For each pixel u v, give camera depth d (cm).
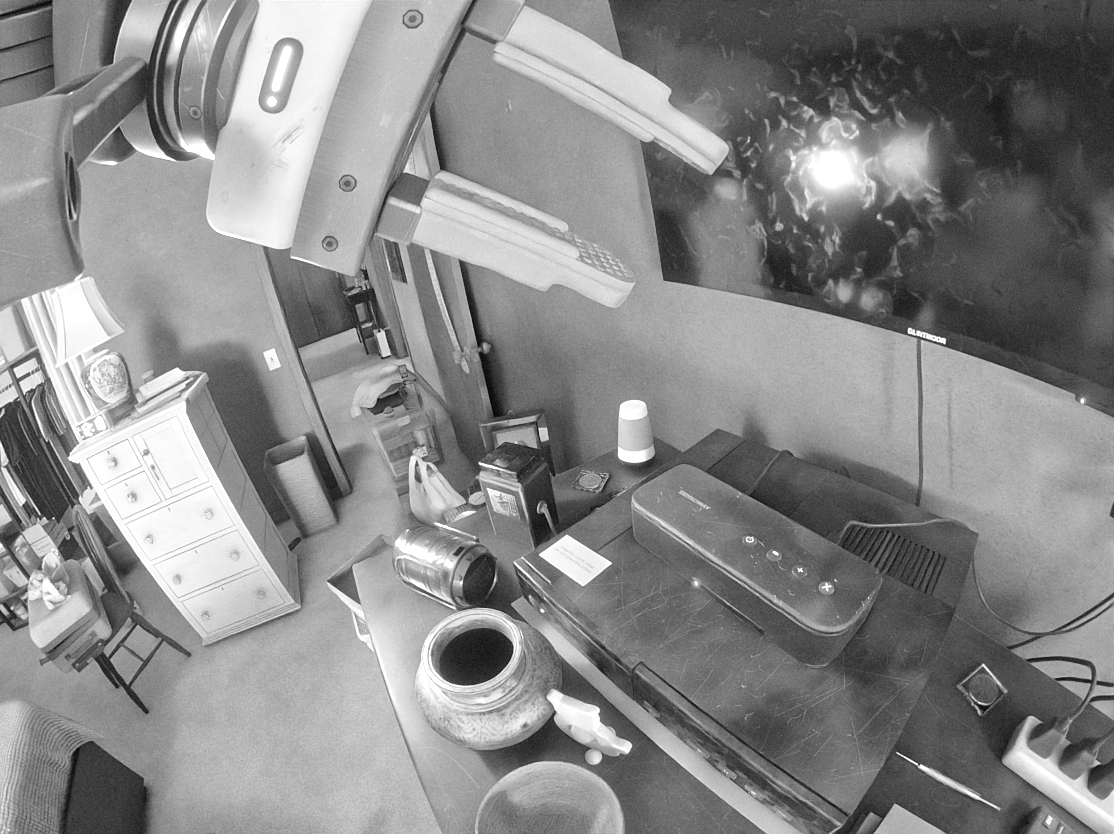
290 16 6.2
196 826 89.8
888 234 41.1
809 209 49.1
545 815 31.2
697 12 44.6
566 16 78.5
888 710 26.7
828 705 29.1
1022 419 37.9
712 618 40.2
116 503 130.4
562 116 97.9
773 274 59.6
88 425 122.8
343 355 588.6
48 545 177.7
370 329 559.2
